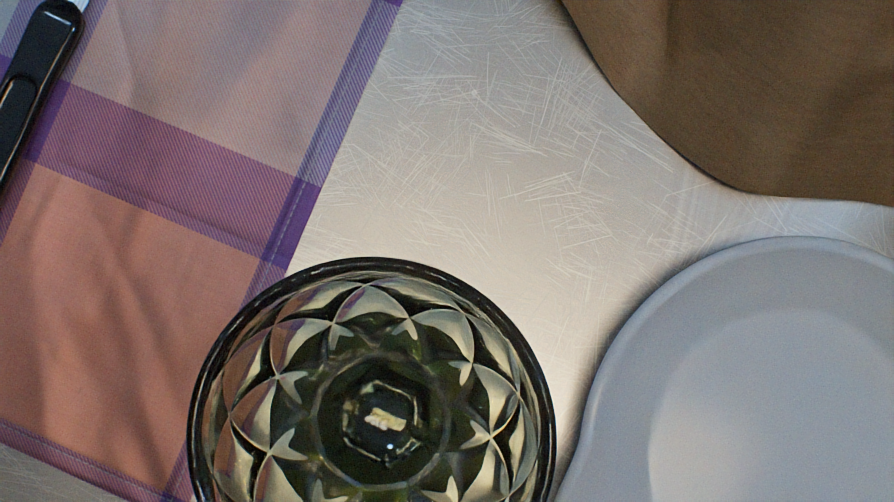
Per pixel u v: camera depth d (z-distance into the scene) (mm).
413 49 530
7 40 528
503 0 531
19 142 513
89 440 519
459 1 531
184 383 520
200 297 522
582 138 528
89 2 529
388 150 527
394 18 529
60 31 516
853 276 504
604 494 498
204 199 525
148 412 520
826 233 526
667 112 522
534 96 529
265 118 527
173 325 522
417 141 528
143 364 521
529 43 530
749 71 494
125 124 526
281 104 527
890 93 488
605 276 525
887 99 489
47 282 523
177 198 525
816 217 526
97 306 522
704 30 508
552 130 528
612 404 500
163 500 518
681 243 525
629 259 525
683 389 517
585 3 517
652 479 515
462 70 529
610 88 529
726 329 518
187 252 523
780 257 500
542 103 529
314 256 525
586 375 522
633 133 528
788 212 526
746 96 498
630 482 510
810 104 486
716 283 504
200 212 524
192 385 520
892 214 526
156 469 518
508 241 525
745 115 500
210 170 525
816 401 516
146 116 527
